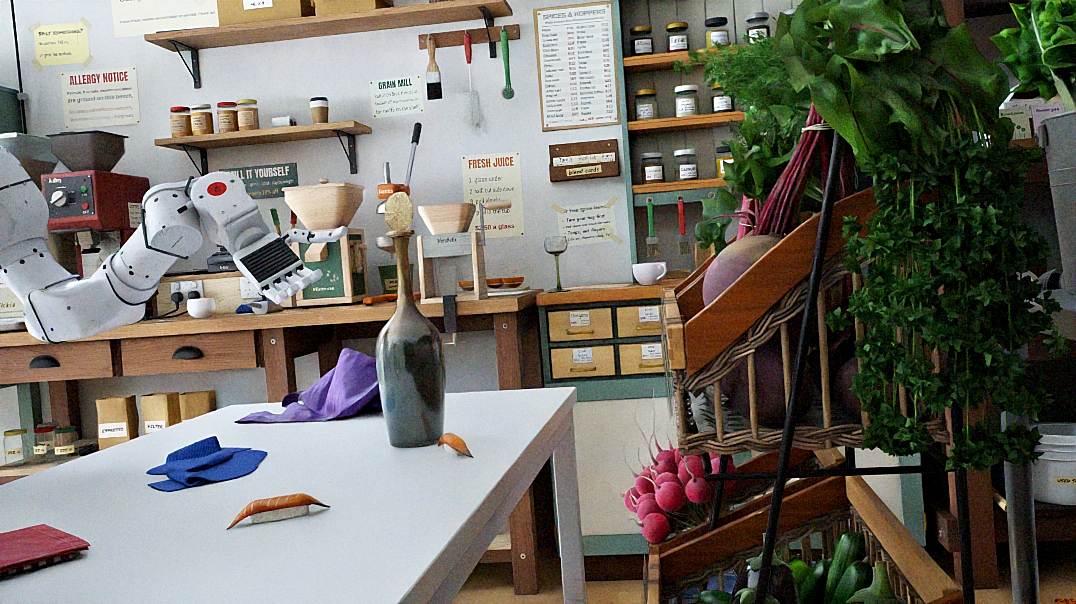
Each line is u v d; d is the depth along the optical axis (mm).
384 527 997
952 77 759
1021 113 2676
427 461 1313
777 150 1090
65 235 3297
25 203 1632
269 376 2954
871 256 761
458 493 1118
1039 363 3174
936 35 782
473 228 3399
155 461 1473
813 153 895
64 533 1017
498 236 3389
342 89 3440
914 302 759
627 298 2842
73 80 3570
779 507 862
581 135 3335
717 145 3262
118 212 3209
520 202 3373
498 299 2773
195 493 1228
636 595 2812
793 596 1175
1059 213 1377
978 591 2659
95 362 3013
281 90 3469
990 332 733
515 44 3350
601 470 2889
